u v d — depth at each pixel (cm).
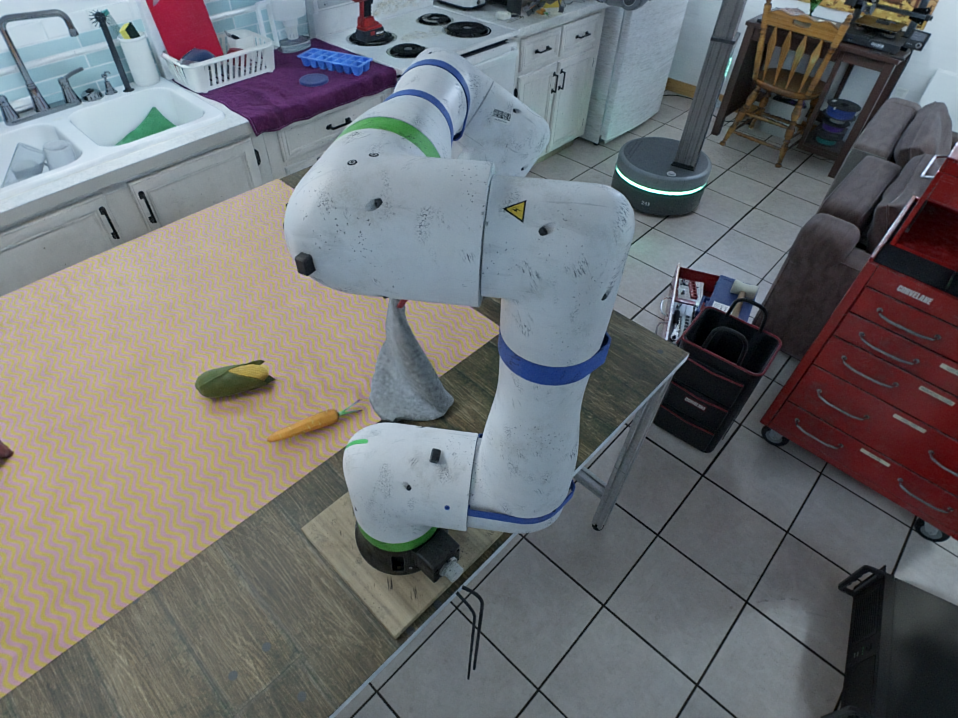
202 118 185.3
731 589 170.0
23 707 74.2
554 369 51.4
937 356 144.6
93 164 165.6
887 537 181.6
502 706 147.9
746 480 196.7
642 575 173.0
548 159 359.1
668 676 153.1
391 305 96.4
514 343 51.6
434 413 109.6
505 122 78.8
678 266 262.0
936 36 313.3
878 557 176.8
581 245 42.2
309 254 44.6
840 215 204.6
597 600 167.7
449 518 72.4
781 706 147.7
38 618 82.3
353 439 75.4
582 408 111.9
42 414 109.0
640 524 184.9
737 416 216.5
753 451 205.2
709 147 374.8
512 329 50.7
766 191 335.7
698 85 271.7
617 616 164.4
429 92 65.4
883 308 148.3
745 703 148.3
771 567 174.7
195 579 87.2
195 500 96.6
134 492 97.5
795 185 341.5
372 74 216.3
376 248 43.3
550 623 162.9
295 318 129.1
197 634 81.5
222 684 77.0
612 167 352.9
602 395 114.2
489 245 43.1
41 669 77.6
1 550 89.6
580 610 165.6
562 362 50.7
